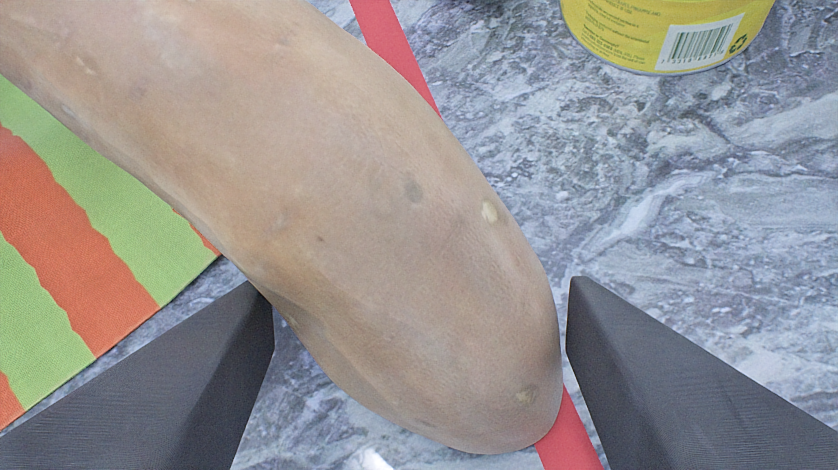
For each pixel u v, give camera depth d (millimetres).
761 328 220
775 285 225
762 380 213
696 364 126
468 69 276
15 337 242
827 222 233
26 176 254
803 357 215
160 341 136
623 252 235
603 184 247
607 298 154
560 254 237
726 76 262
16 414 229
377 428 217
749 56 265
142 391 119
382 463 212
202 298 243
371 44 286
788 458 100
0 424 229
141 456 102
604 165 251
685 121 255
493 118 264
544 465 207
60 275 249
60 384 233
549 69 272
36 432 108
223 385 130
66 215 256
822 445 103
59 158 258
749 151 247
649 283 229
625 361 128
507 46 279
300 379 226
